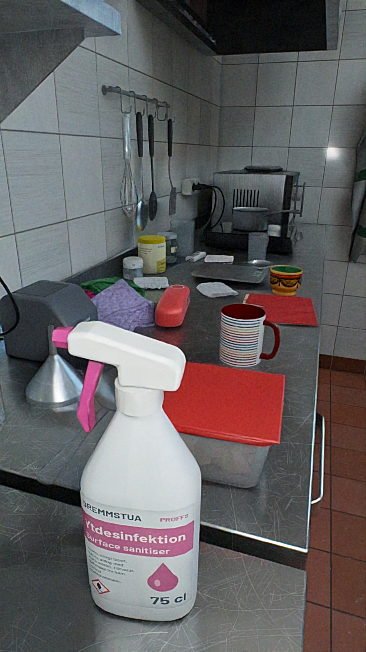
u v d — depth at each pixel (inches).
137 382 11.14
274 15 71.35
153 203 55.37
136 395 11.10
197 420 18.34
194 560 13.32
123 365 11.00
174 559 12.67
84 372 29.37
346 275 95.83
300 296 45.83
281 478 20.07
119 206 52.25
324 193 91.04
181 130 69.98
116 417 11.92
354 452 75.94
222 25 74.19
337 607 49.88
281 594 14.78
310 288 48.62
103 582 13.45
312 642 46.25
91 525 12.69
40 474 20.07
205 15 74.03
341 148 87.00
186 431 18.04
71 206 42.25
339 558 55.94
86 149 43.49
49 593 14.68
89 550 13.24
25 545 16.45
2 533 16.95
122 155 51.24
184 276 52.51
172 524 12.11
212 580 15.22
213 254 64.15
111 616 13.99
